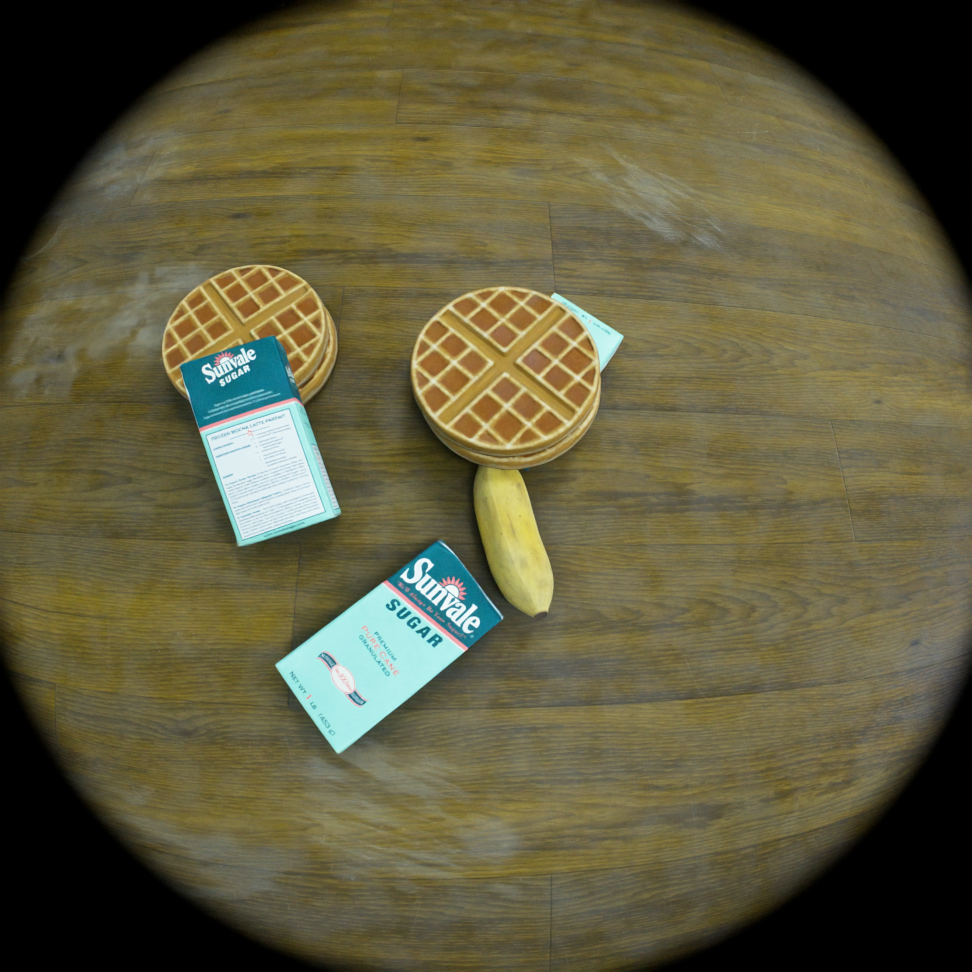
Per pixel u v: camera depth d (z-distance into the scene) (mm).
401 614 377
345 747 345
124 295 493
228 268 511
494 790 381
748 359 526
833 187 641
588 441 480
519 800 380
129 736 367
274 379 394
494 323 425
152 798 353
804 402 515
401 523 442
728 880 367
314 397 472
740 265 568
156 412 455
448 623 380
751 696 418
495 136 603
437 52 659
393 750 385
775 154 648
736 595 445
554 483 465
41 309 482
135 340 477
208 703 383
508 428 393
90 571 405
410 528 441
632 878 365
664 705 411
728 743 404
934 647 442
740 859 373
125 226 522
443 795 377
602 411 491
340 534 435
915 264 612
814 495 483
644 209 582
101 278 498
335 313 502
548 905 355
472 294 434
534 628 423
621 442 483
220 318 450
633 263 553
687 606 439
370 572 427
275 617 409
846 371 534
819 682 425
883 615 449
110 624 393
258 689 390
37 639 381
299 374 438
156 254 512
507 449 385
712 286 553
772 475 485
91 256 507
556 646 420
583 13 737
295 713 387
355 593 421
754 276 564
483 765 387
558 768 390
